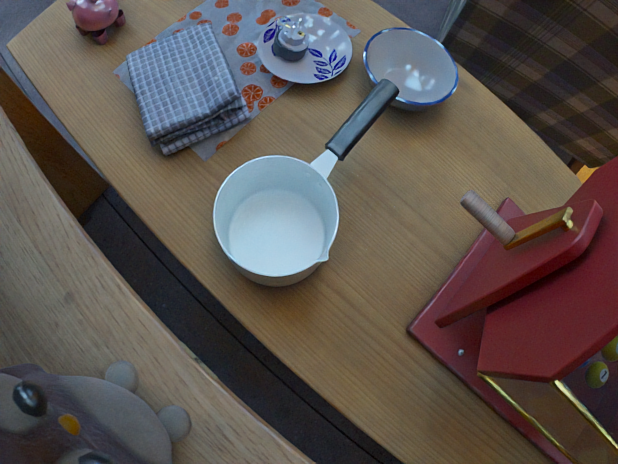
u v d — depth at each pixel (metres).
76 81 0.606
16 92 0.727
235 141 0.594
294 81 0.592
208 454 0.271
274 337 0.529
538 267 0.351
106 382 0.230
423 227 0.581
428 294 0.557
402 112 0.627
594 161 1.245
